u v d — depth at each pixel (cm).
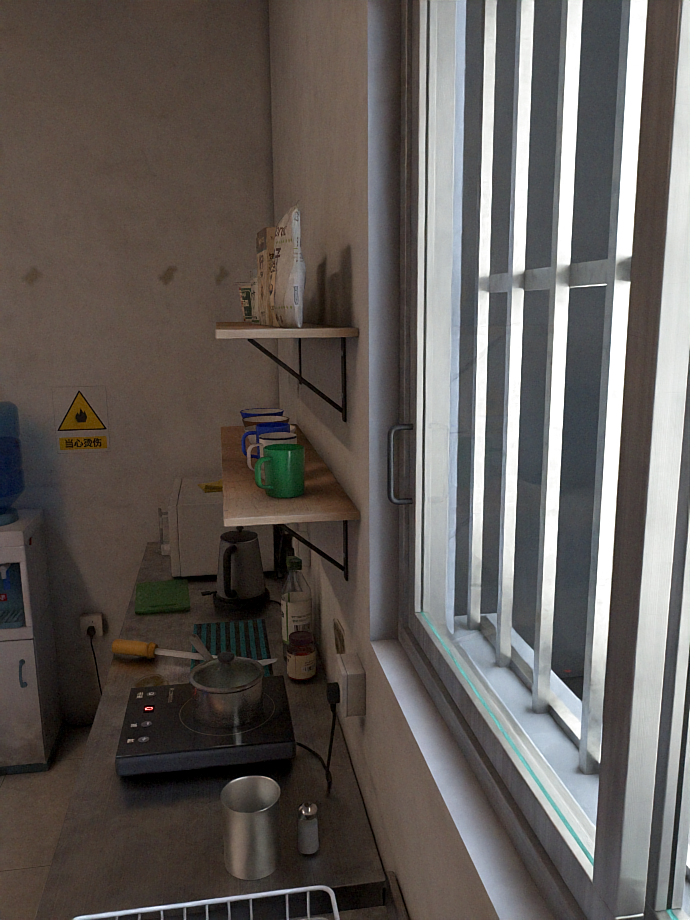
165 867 127.0
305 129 188.7
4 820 261.8
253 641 213.1
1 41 269.6
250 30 282.1
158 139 284.2
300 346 219.7
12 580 282.8
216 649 208.2
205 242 294.1
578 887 67.3
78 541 308.7
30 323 289.5
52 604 312.0
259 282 168.3
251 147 290.1
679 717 58.1
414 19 107.9
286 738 154.6
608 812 61.3
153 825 137.4
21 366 292.0
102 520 308.6
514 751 84.2
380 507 126.7
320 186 167.0
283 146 246.7
